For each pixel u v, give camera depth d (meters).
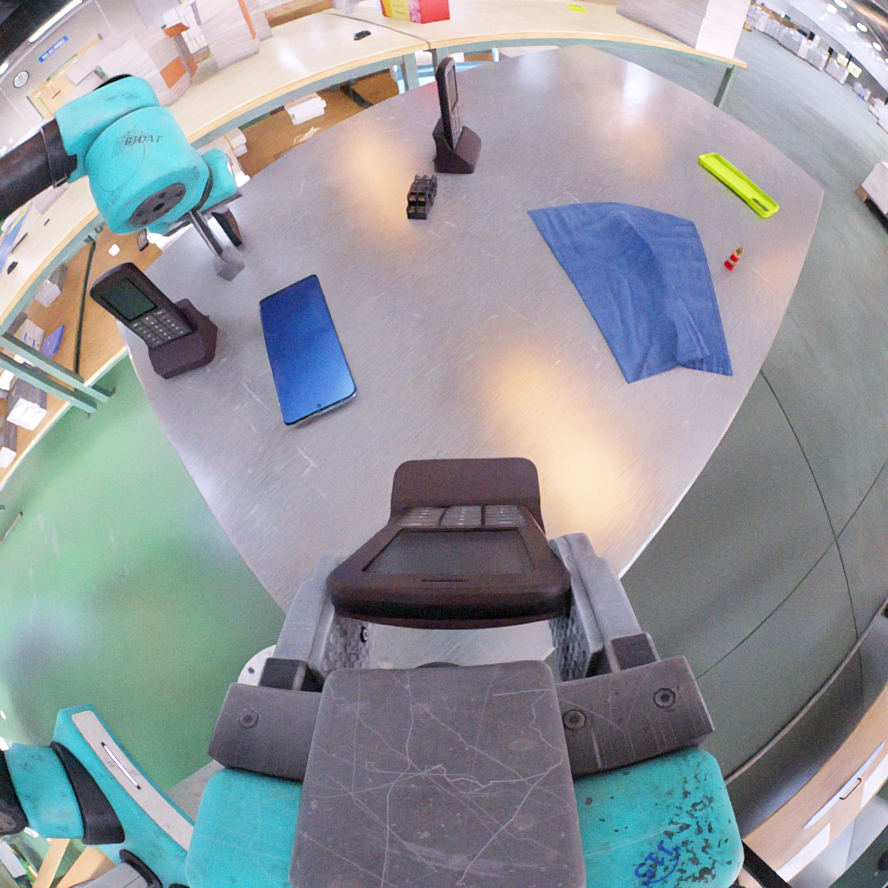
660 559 1.040
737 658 0.929
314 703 0.064
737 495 1.058
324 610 0.096
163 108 0.150
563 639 0.103
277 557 0.328
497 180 0.415
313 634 0.088
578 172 0.415
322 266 0.399
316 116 1.454
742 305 0.354
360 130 0.471
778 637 0.920
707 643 0.958
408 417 0.348
